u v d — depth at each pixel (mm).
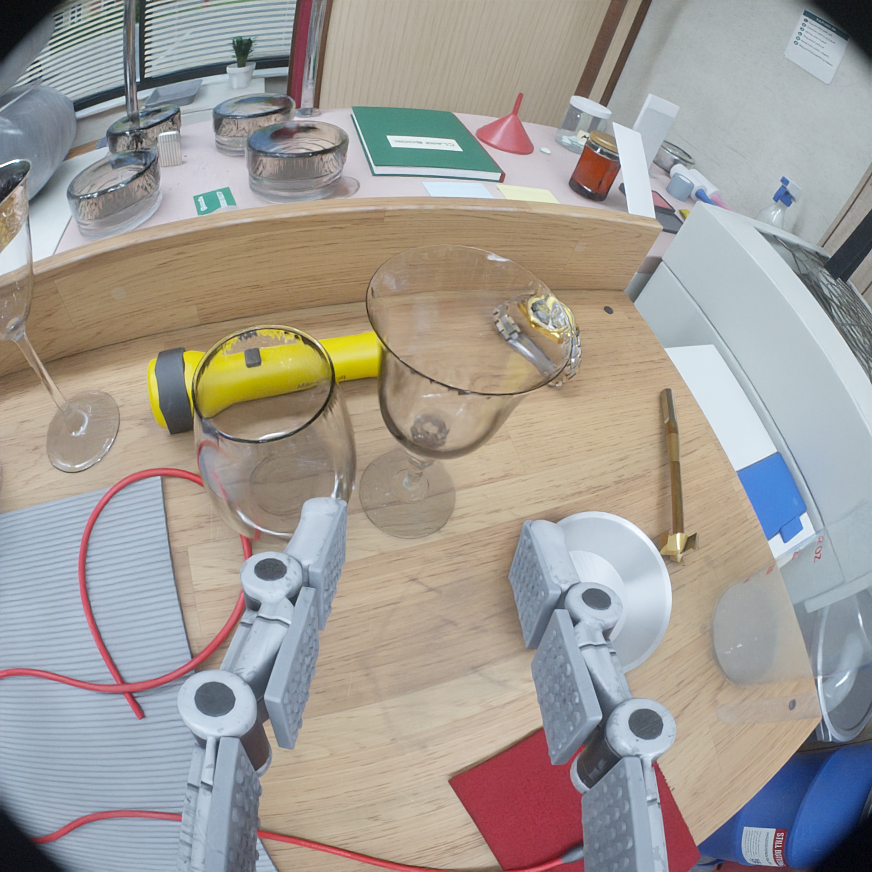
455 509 309
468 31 894
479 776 214
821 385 395
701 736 246
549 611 115
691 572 318
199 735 61
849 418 362
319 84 936
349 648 248
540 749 227
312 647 99
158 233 257
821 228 687
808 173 660
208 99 1307
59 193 482
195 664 213
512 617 277
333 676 237
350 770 208
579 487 338
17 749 136
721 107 811
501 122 719
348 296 379
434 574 283
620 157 593
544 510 322
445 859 183
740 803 212
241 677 76
